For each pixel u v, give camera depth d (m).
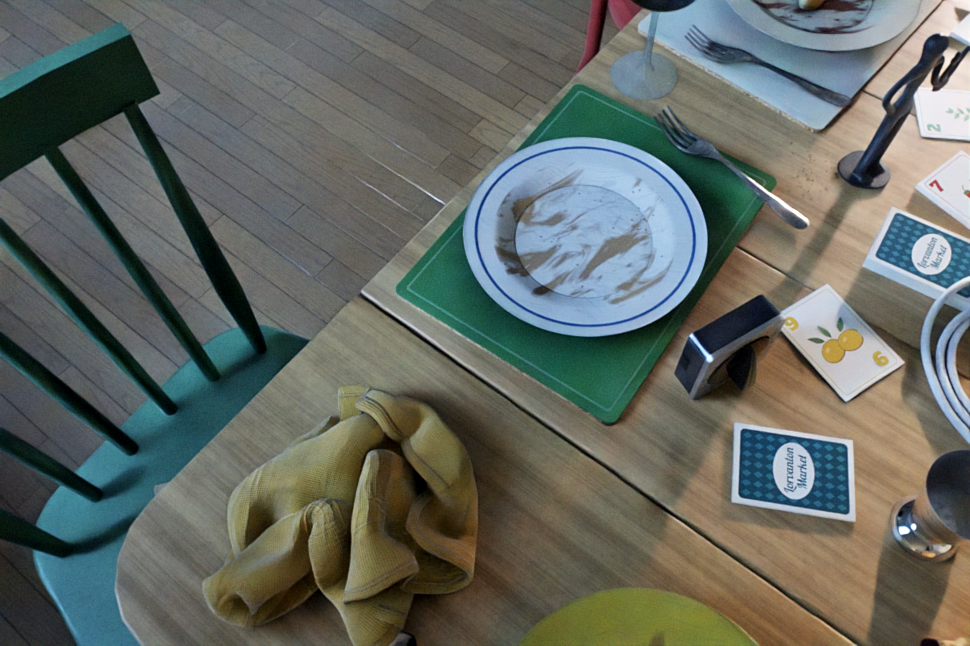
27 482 1.406
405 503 0.588
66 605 0.868
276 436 0.645
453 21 1.945
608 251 0.709
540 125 0.790
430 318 0.694
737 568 0.591
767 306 0.614
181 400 0.982
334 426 0.612
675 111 0.804
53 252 1.637
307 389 0.664
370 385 0.665
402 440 0.617
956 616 0.573
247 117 1.805
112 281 1.602
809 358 0.671
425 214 1.671
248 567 0.554
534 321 0.661
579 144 0.751
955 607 0.576
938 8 0.870
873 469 0.626
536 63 1.874
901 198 0.750
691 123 0.796
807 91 0.807
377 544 0.555
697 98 0.812
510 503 0.616
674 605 0.553
